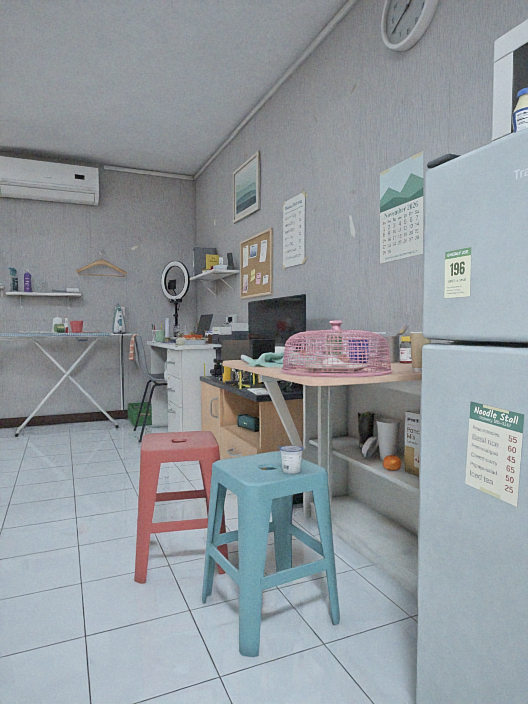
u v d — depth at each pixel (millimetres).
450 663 889
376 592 1537
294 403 2259
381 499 1990
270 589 1557
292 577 1300
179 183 4572
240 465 1436
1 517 2156
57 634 1333
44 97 3040
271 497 1270
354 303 2182
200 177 4465
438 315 892
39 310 4145
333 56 2287
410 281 1829
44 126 3478
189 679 1161
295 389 2398
